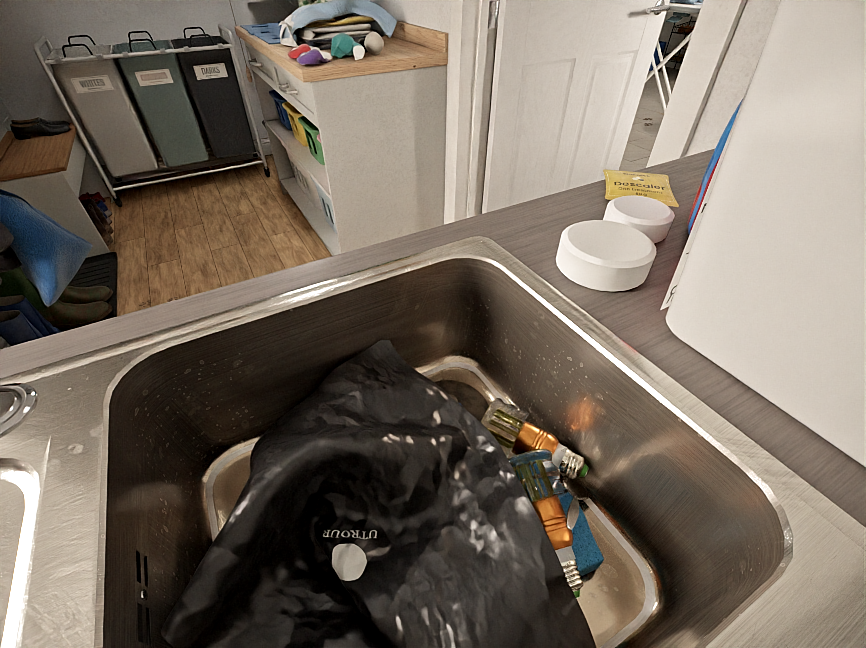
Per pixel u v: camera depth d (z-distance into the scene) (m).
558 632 0.295
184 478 0.436
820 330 0.281
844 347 0.273
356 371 0.480
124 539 0.283
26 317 1.525
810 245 0.268
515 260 0.482
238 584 0.316
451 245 0.508
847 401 0.283
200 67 2.415
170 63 2.341
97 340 0.395
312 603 0.342
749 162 0.281
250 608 0.327
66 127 2.238
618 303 0.428
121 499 0.300
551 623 0.297
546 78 1.628
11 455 0.303
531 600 0.301
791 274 0.284
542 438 0.446
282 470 0.336
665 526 0.373
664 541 0.379
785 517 0.265
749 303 0.316
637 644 0.342
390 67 1.463
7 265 1.203
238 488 0.457
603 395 0.392
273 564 0.352
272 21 2.799
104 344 0.391
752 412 0.327
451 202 1.841
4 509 0.282
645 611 0.366
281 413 0.502
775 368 0.317
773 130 0.262
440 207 1.930
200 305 0.433
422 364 0.575
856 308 0.259
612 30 1.641
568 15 1.514
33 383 0.353
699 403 0.329
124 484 0.313
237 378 0.445
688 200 0.600
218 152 2.721
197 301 0.438
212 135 2.648
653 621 0.356
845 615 0.225
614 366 0.369
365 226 1.797
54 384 0.352
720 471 0.308
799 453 0.300
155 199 2.694
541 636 0.293
